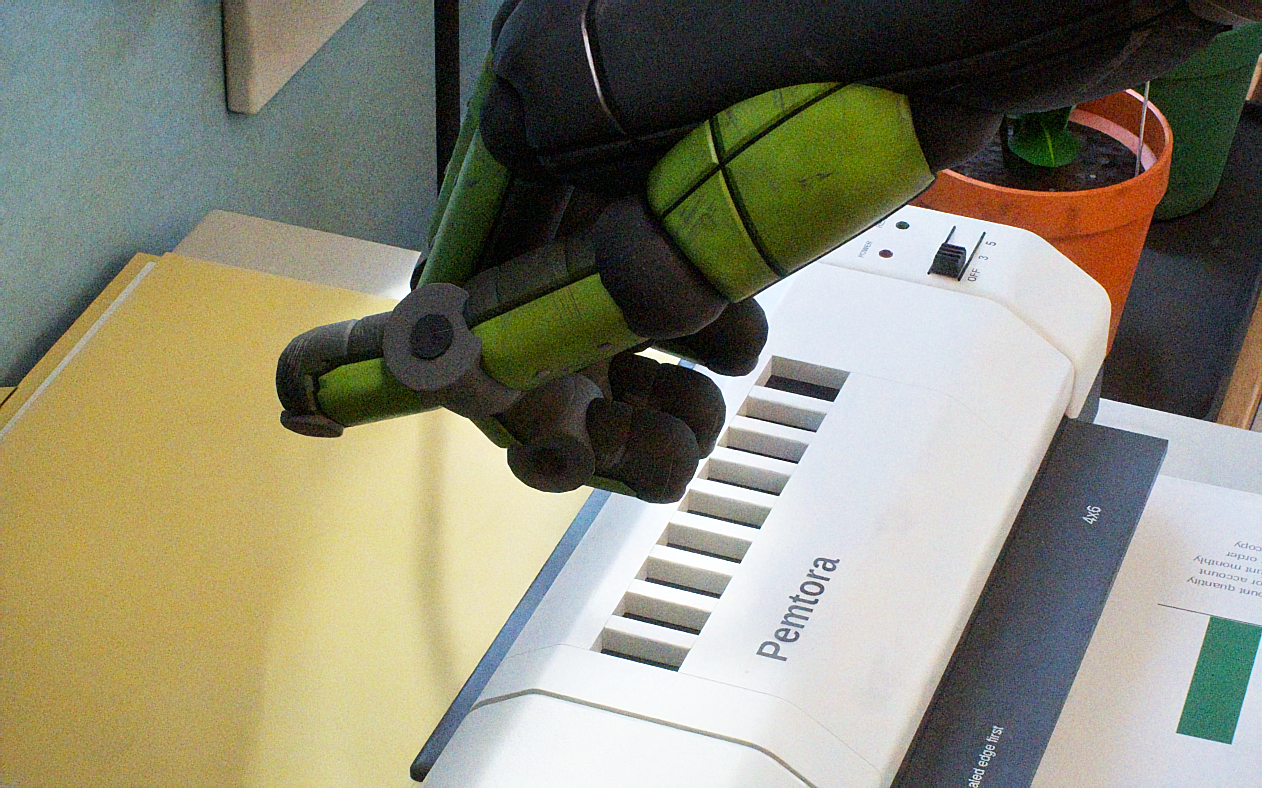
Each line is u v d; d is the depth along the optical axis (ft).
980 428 3.253
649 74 1.485
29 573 3.363
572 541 3.256
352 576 3.373
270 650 3.265
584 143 1.510
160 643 3.269
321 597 3.341
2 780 3.084
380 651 3.268
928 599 3.040
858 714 2.885
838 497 3.105
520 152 1.533
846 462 3.155
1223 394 4.242
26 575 3.360
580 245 1.524
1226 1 1.409
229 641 3.275
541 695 2.849
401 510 3.473
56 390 3.652
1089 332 3.469
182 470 3.526
